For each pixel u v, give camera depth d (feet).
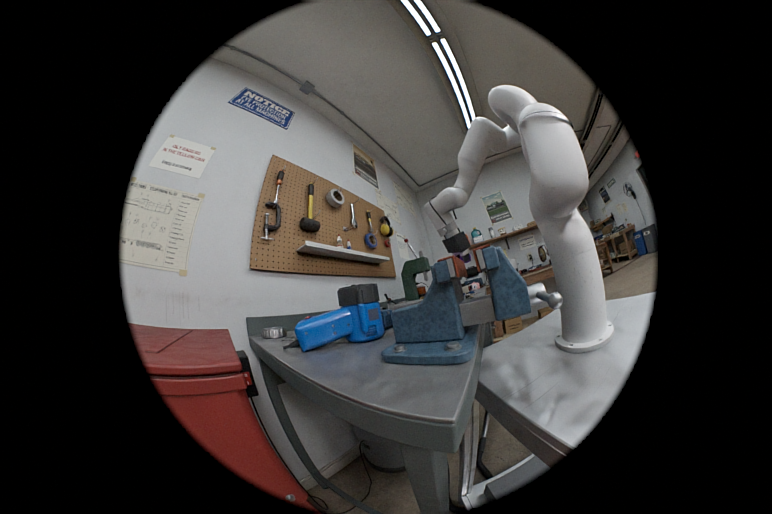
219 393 0.222
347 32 1.342
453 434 0.196
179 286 0.790
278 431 0.988
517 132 0.961
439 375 0.428
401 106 4.024
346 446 1.524
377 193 5.261
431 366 0.512
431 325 0.689
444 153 6.427
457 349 0.509
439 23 1.056
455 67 2.356
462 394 0.291
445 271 0.653
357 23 1.118
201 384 0.181
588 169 5.827
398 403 0.315
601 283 0.352
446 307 0.665
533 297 0.518
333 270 2.821
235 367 0.317
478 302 0.640
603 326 0.292
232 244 1.506
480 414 2.135
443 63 2.289
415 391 0.362
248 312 1.482
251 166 1.851
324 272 2.643
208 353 0.326
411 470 0.247
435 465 0.225
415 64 2.513
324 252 2.567
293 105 2.789
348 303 1.102
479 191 7.258
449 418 0.217
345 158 4.258
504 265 0.557
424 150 6.192
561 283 0.560
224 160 1.418
